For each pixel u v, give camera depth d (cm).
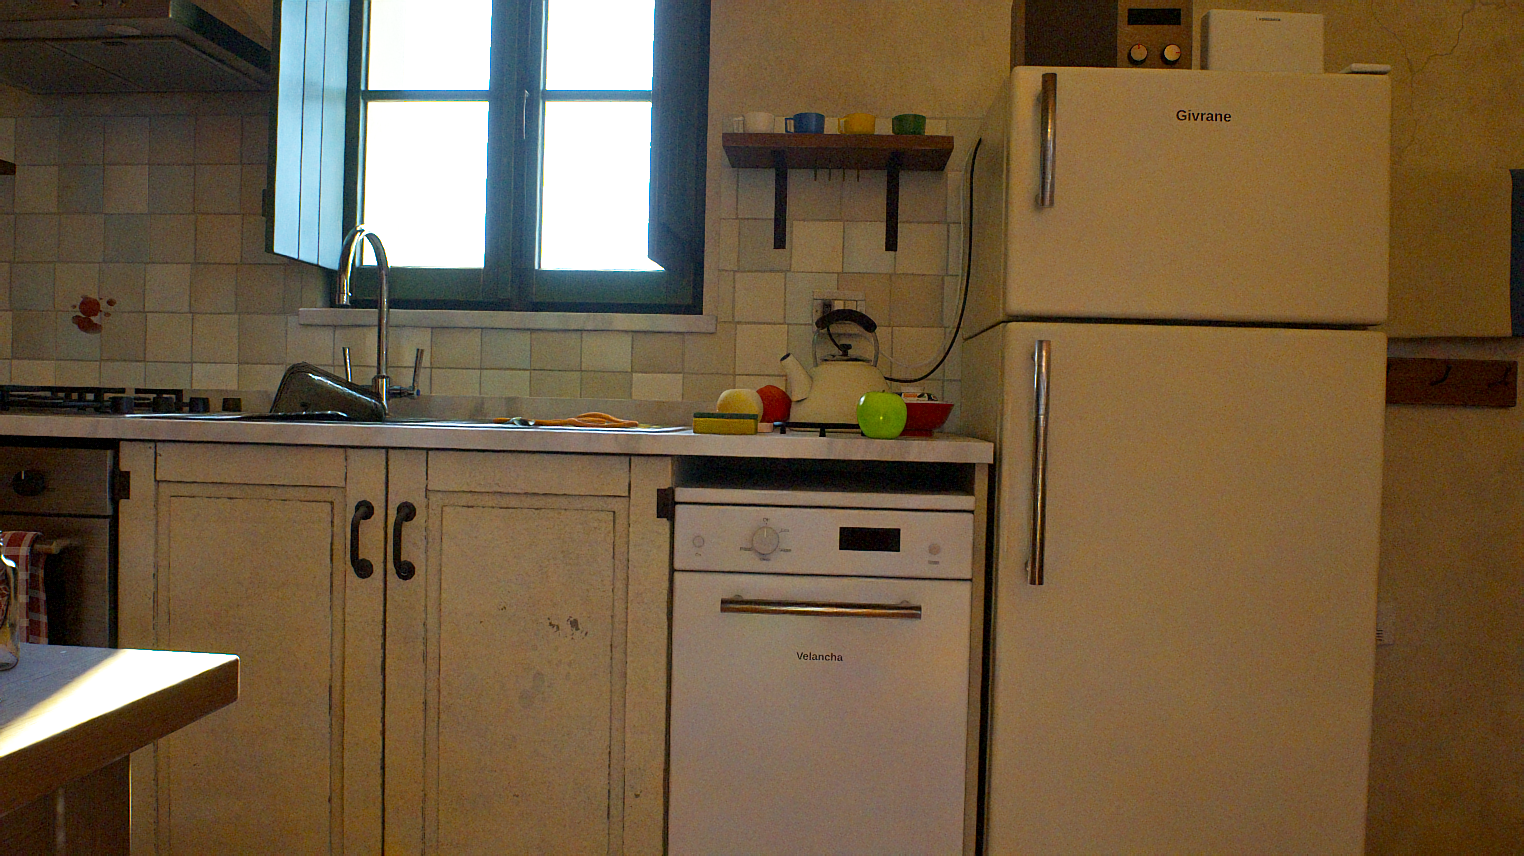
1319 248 165.1
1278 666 166.3
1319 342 165.3
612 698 176.8
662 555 175.1
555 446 173.3
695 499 175.0
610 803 177.0
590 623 176.2
